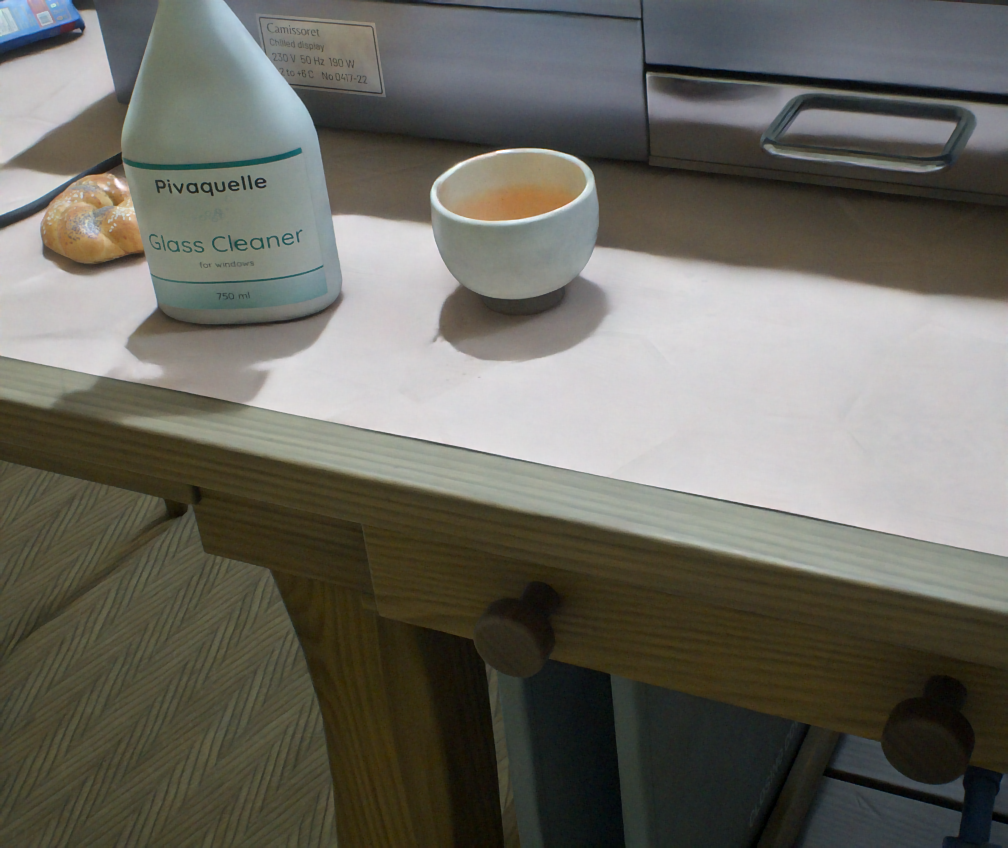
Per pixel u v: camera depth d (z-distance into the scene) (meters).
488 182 0.934
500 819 1.196
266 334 0.926
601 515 0.763
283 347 0.912
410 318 0.923
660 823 1.040
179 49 0.852
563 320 0.904
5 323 0.967
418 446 0.823
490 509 0.782
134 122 0.881
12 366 0.928
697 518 0.754
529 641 0.801
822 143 0.963
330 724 1.124
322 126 1.147
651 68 1.003
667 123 1.001
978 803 1.243
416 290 0.948
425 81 1.066
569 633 0.848
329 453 0.826
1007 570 0.704
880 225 0.953
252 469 0.842
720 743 1.134
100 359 0.923
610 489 0.778
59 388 0.904
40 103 1.236
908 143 0.939
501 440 0.818
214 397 0.878
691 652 0.817
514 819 1.444
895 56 0.919
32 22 1.314
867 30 0.918
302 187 0.891
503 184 0.937
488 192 0.937
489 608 0.816
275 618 1.853
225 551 0.966
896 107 0.931
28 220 1.076
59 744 1.725
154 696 1.769
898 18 0.906
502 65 1.034
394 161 1.089
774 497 0.759
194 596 1.899
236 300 0.923
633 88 1.002
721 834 1.177
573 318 0.905
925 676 0.759
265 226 0.896
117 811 1.639
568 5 0.991
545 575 0.833
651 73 0.987
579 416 0.829
